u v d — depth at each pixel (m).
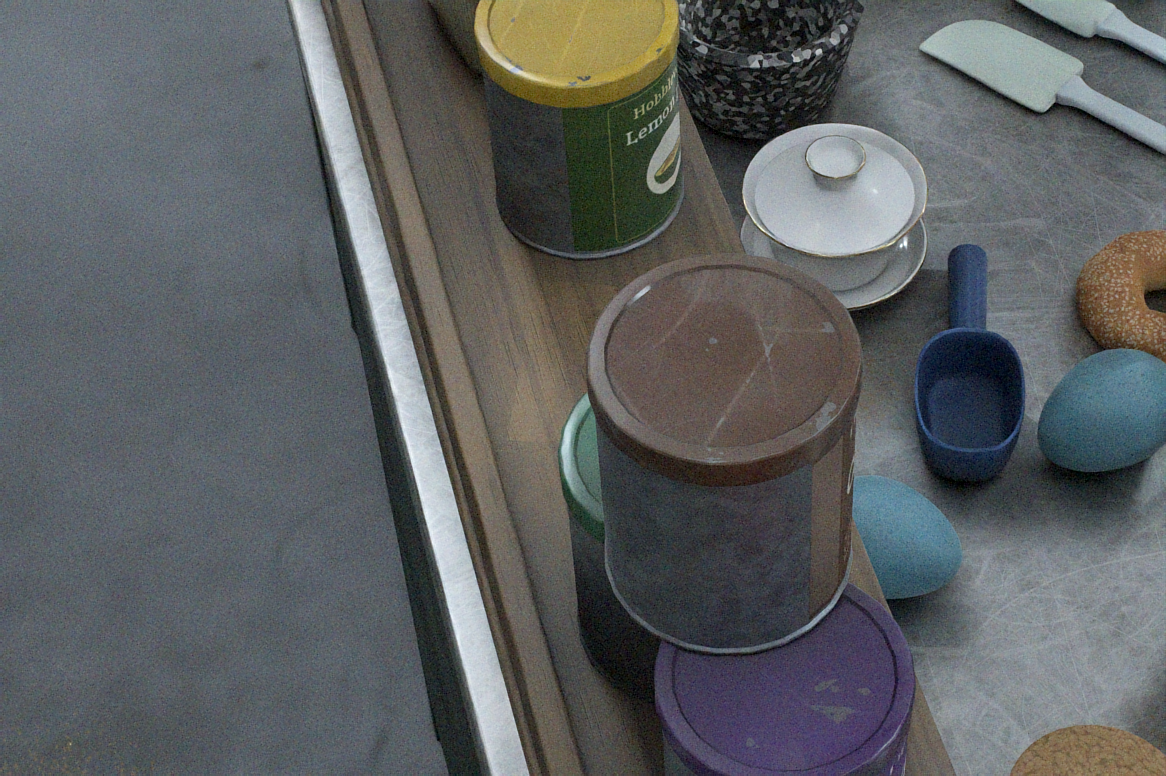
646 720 0.880
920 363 1.274
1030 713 1.174
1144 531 1.239
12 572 2.384
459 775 1.768
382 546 2.379
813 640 0.780
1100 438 1.226
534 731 0.850
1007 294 1.348
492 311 1.012
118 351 2.562
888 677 0.770
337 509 2.411
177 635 2.325
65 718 2.271
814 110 1.421
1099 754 1.014
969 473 1.250
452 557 1.253
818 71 1.383
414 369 1.336
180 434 2.485
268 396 2.511
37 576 2.379
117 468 2.460
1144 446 1.233
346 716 2.256
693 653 0.779
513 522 0.893
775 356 0.726
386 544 2.380
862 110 1.447
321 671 2.289
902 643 0.776
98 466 2.464
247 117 2.781
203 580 2.365
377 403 1.710
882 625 0.781
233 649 2.311
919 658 1.198
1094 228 1.376
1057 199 1.392
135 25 2.894
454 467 0.960
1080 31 1.468
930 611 1.215
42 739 2.258
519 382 0.986
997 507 1.254
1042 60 1.452
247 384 2.523
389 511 2.406
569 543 0.933
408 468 1.294
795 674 0.772
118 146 2.762
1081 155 1.413
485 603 0.921
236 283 2.616
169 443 2.478
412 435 1.306
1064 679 1.186
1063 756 1.014
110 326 2.586
